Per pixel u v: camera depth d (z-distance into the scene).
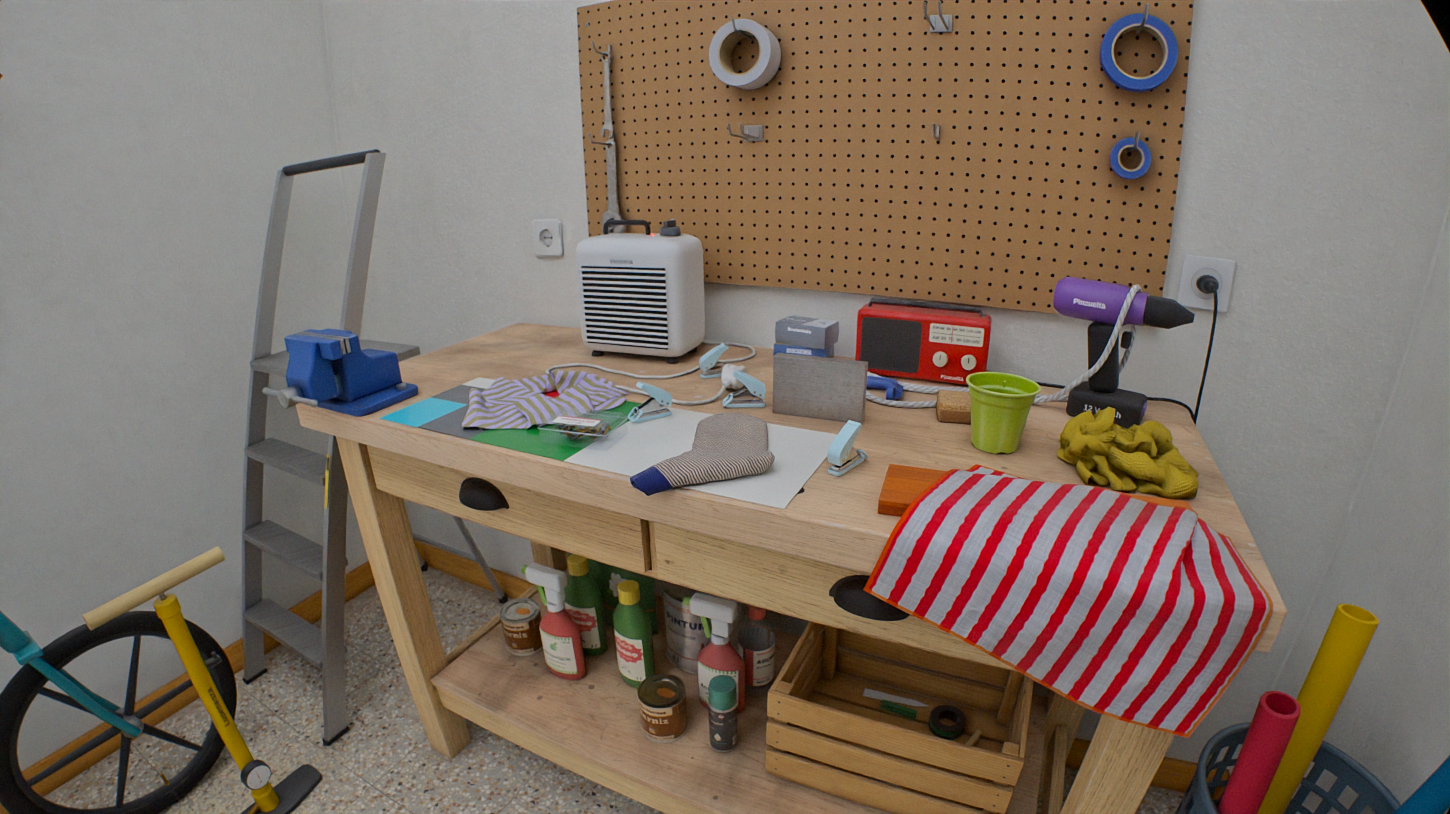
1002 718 1.136
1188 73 0.813
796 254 1.184
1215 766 0.755
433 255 1.626
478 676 1.311
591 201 1.335
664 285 1.113
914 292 1.114
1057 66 0.881
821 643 1.243
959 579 0.606
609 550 0.891
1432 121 0.679
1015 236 1.005
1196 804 0.664
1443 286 0.709
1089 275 0.972
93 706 0.989
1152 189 0.882
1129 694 0.559
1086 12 0.831
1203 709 0.534
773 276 1.220
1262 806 0.694
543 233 1.443
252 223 1.485
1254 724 0.577
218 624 1.539
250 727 1.410
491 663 1.351
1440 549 0.656
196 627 1.215
